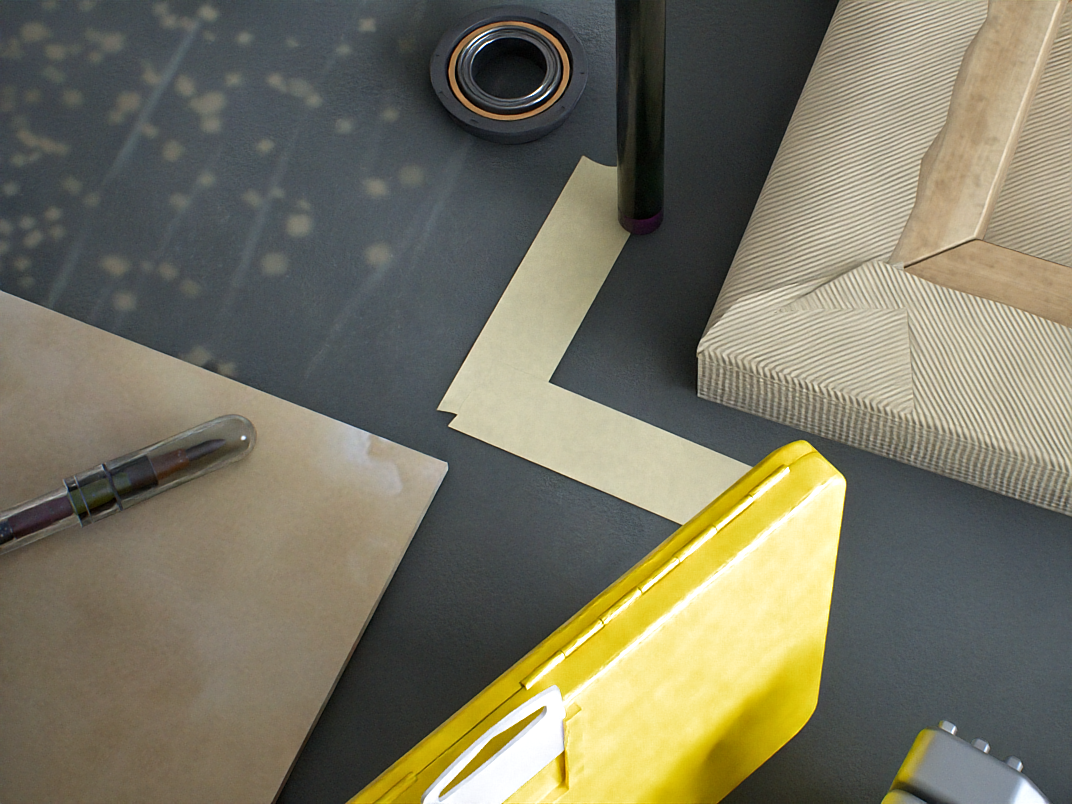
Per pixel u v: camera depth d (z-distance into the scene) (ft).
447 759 1.441
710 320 1.900
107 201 2.014
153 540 1.864
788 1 2.109
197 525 1.870
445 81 2.040
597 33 2.092
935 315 1.896
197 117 2.051
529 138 2.038
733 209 2.014
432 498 1.889
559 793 1.532
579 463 1.907
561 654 1.468
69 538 1.864
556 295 1.975
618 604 1.483
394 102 2.059
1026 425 1.855
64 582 1.848
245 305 1.970
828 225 1.933
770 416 1.923
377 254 1.993
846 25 2.021
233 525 1.870
